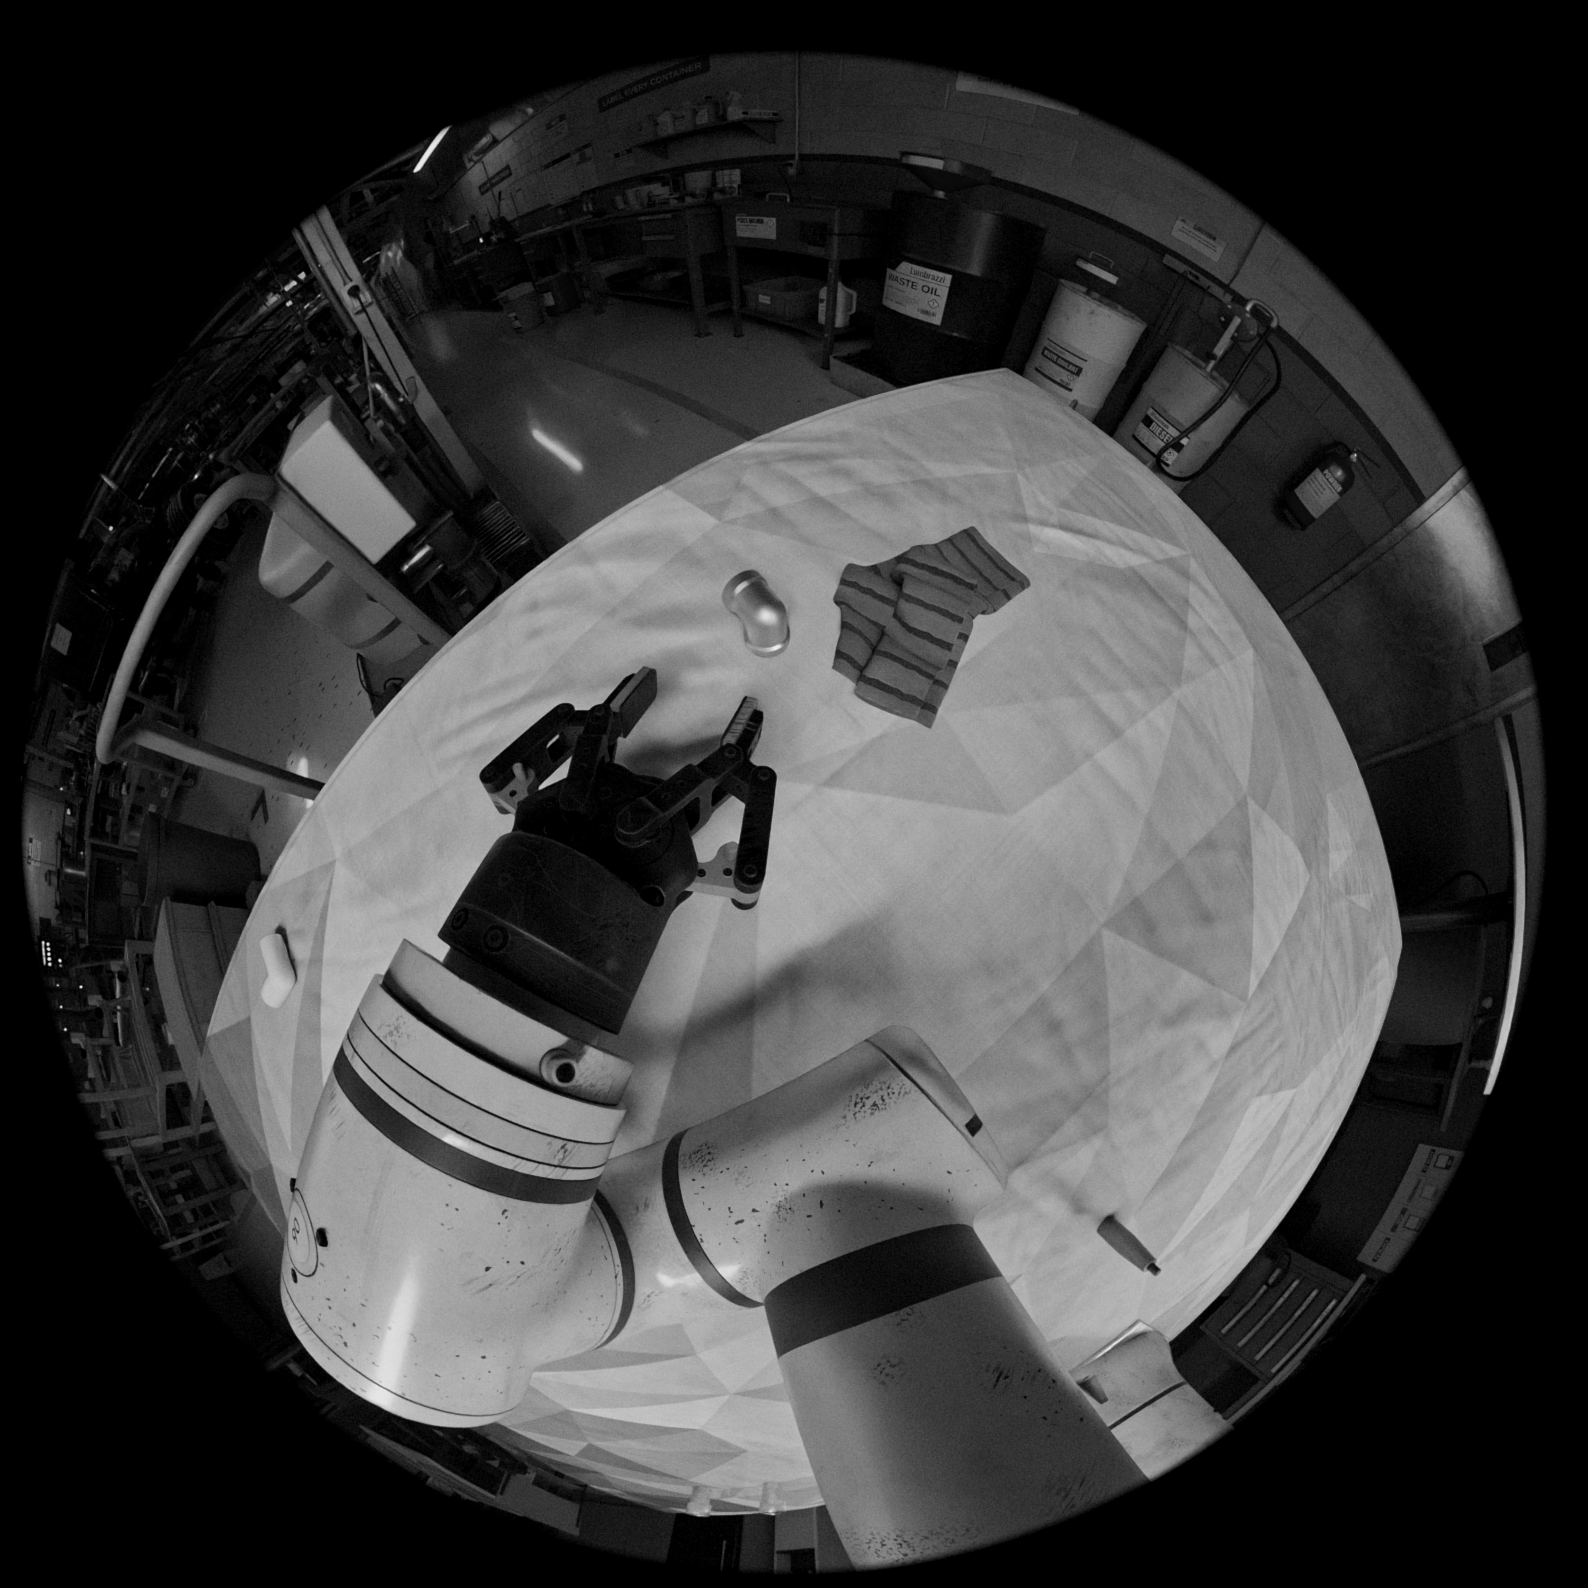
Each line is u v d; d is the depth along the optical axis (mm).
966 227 472
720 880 169
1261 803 289
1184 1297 168
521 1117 83
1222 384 522
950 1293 74
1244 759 298
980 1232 227
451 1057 79
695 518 337
